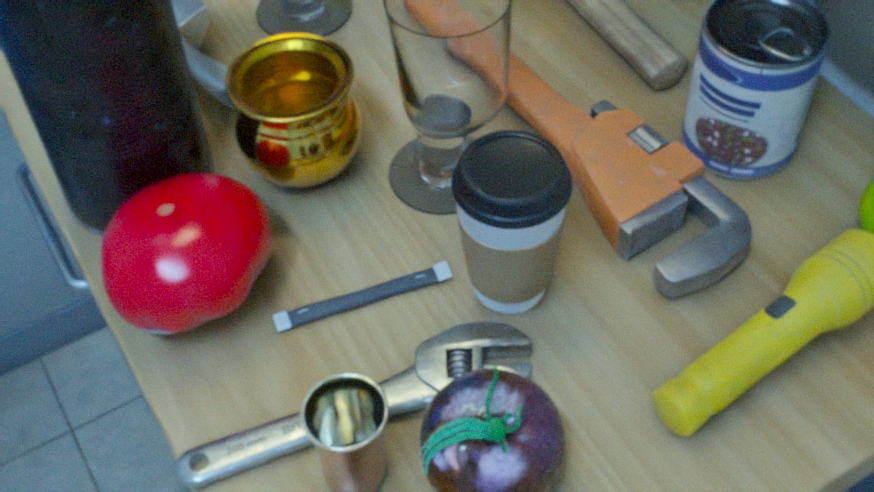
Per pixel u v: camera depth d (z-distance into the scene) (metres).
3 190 1.504
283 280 0.685
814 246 0.689
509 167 0.595
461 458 0.537
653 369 0.635
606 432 0.610
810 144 0.746
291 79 0.739
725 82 0.672
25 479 1.611
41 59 0.595
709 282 0.660
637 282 0.675
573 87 0.788
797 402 0.618
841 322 0.626
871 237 0.635
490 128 0.764
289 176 0.695
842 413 0.613
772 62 0.658
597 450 0.603
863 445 0.600
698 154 0.729
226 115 0.781
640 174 0.692
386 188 0.731
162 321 0.616
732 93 0.674
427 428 0.557
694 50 0.810
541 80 0.760
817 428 0.608
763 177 0.726
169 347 0.655
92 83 0.608
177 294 0.606
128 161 0.657
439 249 0.697
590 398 0.624
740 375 0.599
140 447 1.639
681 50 0.810
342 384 0.565
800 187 0.721
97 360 1.741
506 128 0.764
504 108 0.777
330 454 0.549
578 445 0.605
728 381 0.596
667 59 0.768
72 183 0.678
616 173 0.693
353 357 0.647
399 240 0.702
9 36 0.591
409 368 0.628
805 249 0.688
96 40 0.589
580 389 0.628
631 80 0.791
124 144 0.647
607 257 0.689
